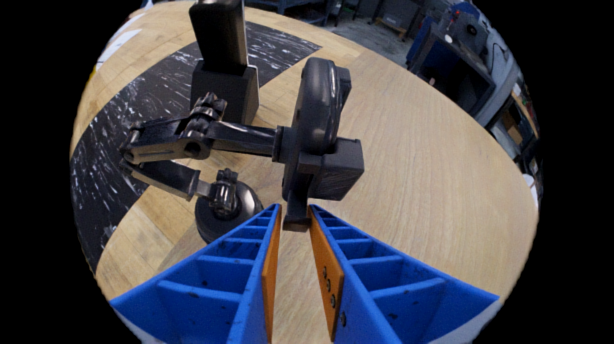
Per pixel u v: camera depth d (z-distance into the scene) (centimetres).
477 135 43.7
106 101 27.1
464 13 105.1
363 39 251.9
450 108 46.2
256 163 26.7
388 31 309.8
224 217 18.6
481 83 131.1
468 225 28.3
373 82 42.5
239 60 20.2
